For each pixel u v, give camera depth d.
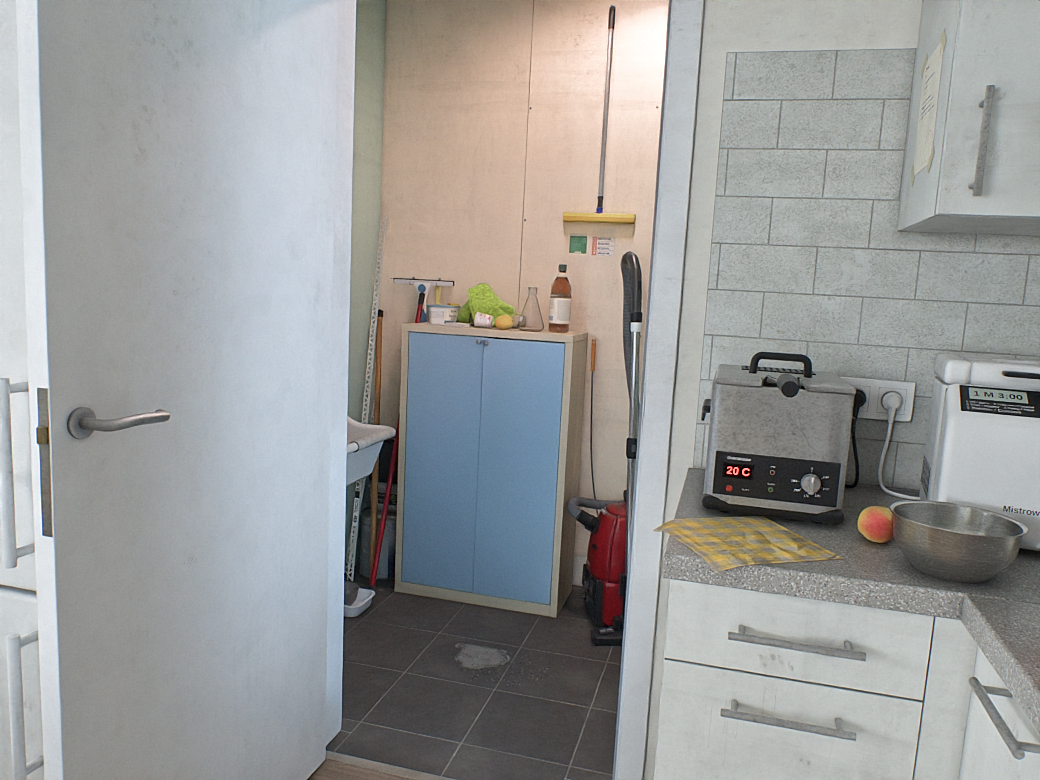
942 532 1.072
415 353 3.091
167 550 1.417
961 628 1.102
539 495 3.025
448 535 3.148
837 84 1.580
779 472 1.334
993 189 1.242
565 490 3.022
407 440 3.146
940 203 1.264
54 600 1.189
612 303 3.234
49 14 1.089
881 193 1.583
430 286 3.402
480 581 3.131
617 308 3.231
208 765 1.588
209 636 1.555
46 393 1.145
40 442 1.145
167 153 1.331
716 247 1.681
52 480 1.164
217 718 1.603
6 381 1.323
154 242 1.320
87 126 1.168
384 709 2.346
